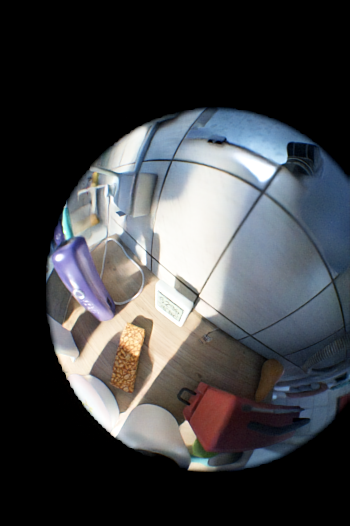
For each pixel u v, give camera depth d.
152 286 0.213
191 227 0.131
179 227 0.137
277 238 0.095
